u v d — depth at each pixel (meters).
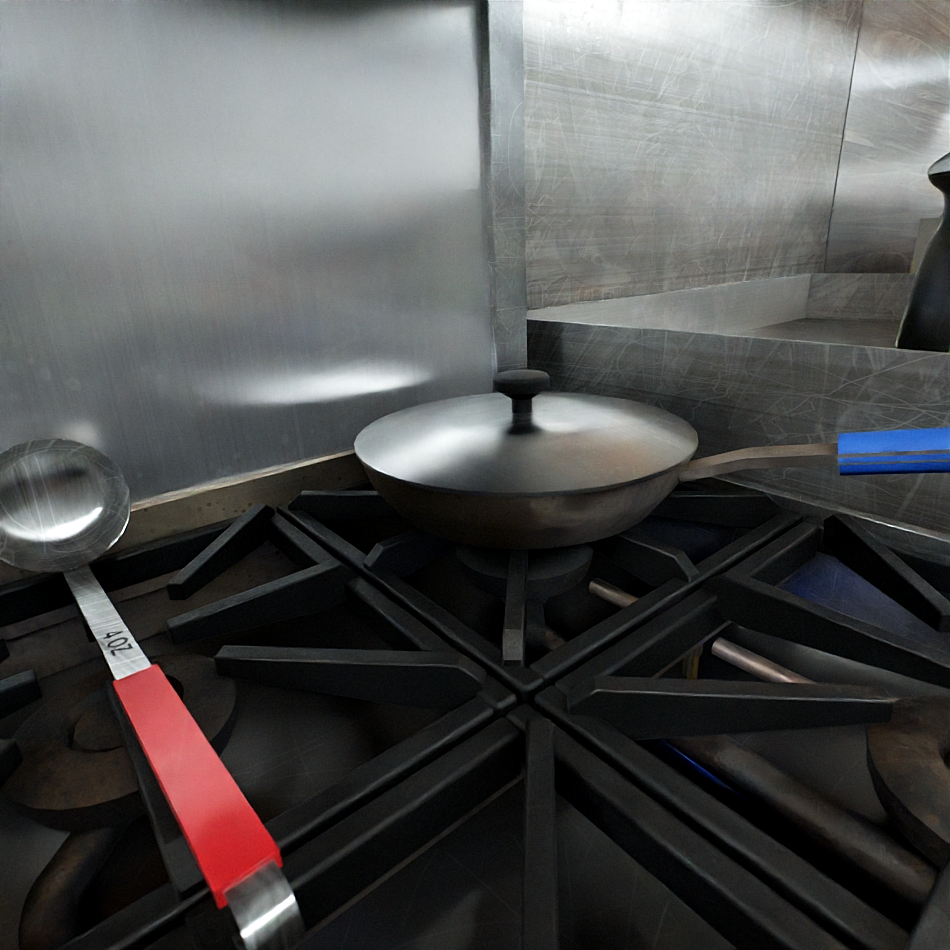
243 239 0.466
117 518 0.415
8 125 0.366
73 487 0.414
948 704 0.305
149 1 0.394
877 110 1.461
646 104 0.956
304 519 0.488
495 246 0.608
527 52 0.792
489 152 0.580
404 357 0.584
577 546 0.482
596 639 0.324
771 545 0.414
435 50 0.527
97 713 0.327
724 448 0.547
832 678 0.407
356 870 0.220
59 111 0.379
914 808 0.256
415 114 0.530
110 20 0.384
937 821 0.249
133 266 0.425
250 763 0.360
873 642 0.295
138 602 0.473
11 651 0.427
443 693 0.293
